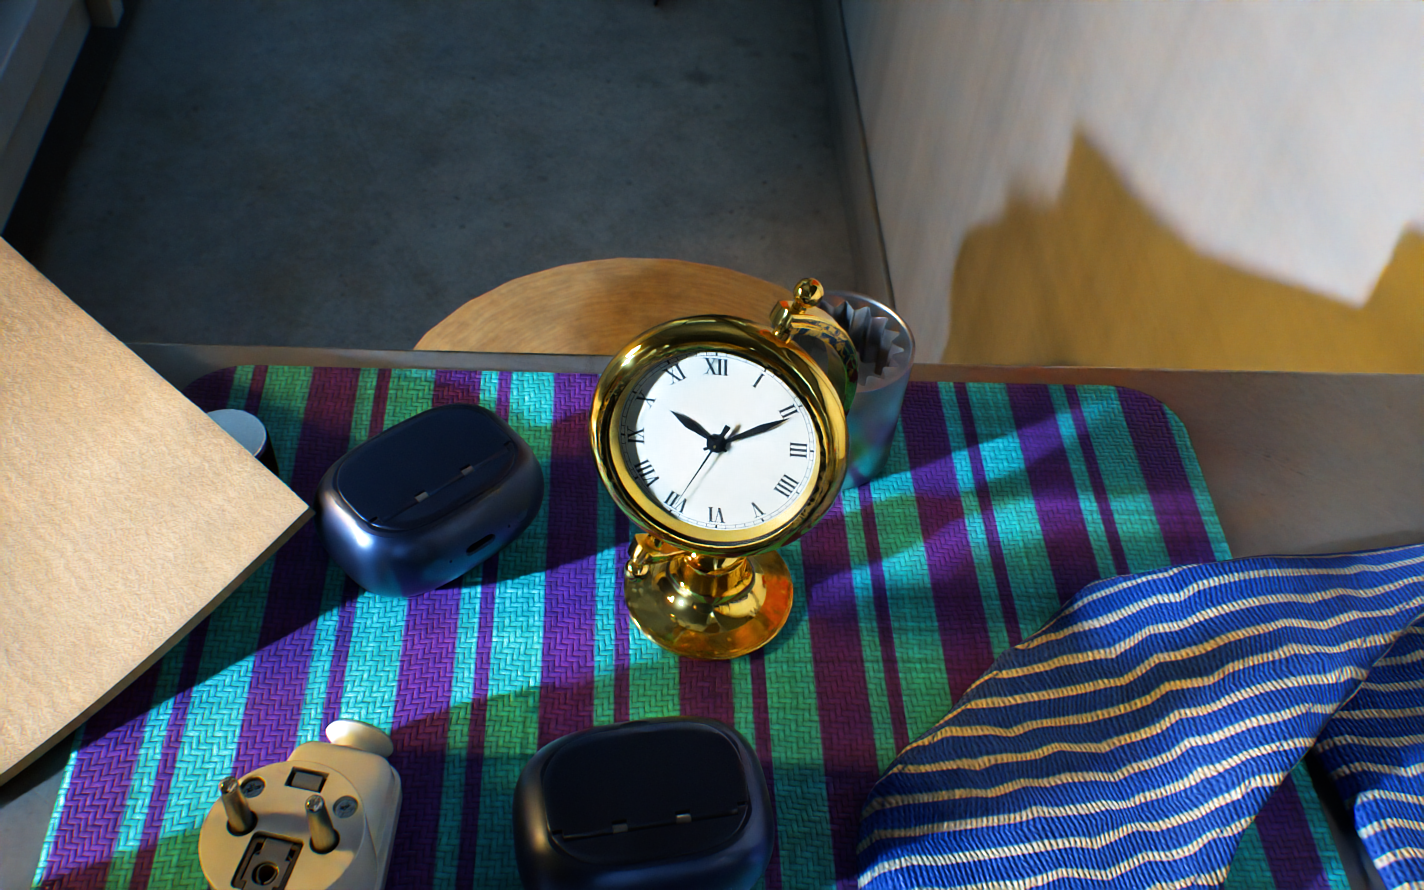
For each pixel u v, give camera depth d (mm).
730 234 1908
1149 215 906
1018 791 375
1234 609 402
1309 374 507
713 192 1963
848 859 367
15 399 434
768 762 382
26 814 357
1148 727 390
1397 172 631
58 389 435
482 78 2083
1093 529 447
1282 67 737
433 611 404
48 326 456
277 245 1808
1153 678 396
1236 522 458
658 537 375
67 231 1788
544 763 342
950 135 1415
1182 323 852
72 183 1847
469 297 1780
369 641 396
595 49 2159
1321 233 694
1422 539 460
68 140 1743
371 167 1926
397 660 393
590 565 420
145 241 1790
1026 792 375
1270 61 750
